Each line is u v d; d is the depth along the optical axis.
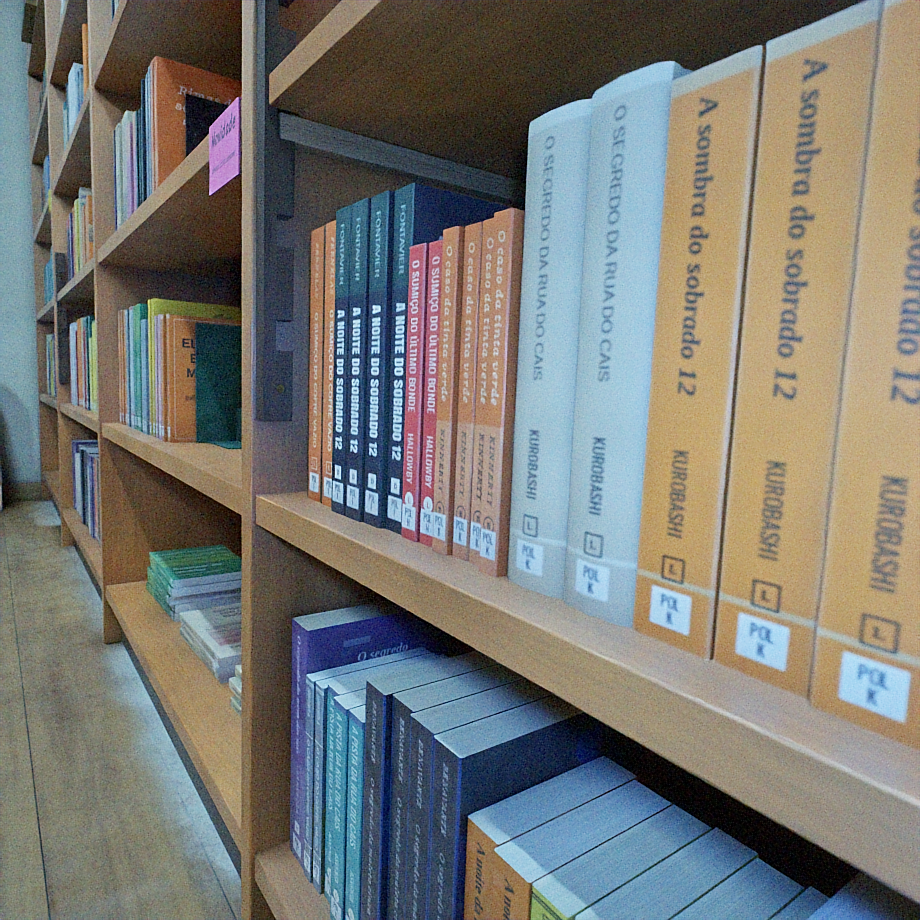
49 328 2.648
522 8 0.349
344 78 0.438
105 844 0.742
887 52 0.178
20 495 2.673
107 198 1.205
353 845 0.471
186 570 1.152
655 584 0.250
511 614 0.275
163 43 1.008
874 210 0.182
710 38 0.371
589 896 0.308
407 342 0.391
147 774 0.875
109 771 0.879
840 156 0.192
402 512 0.403
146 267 1.225
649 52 0.389
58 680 1.132
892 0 0.176
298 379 0.546
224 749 0.730
